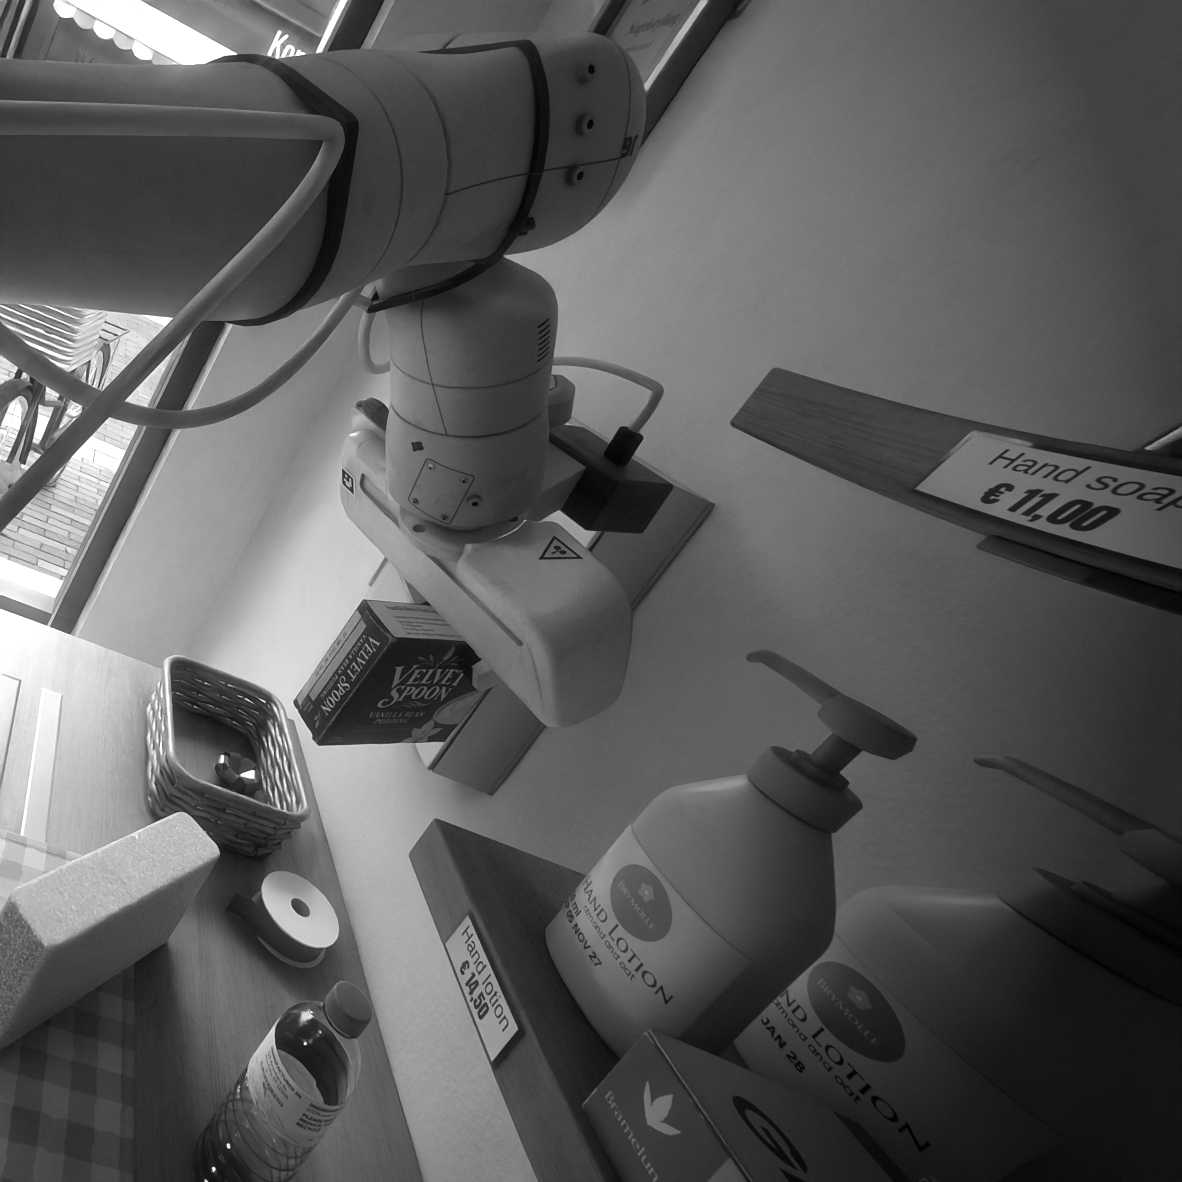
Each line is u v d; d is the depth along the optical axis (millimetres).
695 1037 364
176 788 846
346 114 211
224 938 771
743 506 626
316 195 204
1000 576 480
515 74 269
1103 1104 352
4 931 580
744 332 693
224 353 1522
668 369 756
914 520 522
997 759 398
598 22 1097
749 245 729
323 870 914
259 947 781
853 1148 338
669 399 740
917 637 496
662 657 638
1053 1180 361
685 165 855
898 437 325
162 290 222
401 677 491
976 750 460
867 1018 386
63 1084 596
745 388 669
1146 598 301
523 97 271
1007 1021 362
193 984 714
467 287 364
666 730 611
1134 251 512
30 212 196
